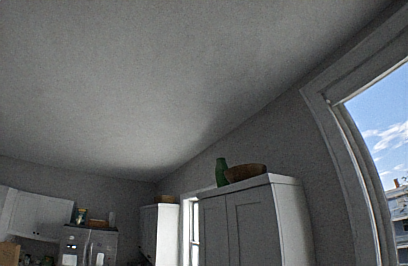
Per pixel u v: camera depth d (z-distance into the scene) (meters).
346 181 0.461
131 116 1.216
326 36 0.488
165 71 0.819
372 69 0.371
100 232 1.974
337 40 0.483
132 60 0.756
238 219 0.694
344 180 0.470
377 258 0.260
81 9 0.499
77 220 2.084
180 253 1.693
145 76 0.854
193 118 1.210
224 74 0.810
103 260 1.823
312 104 0.664
